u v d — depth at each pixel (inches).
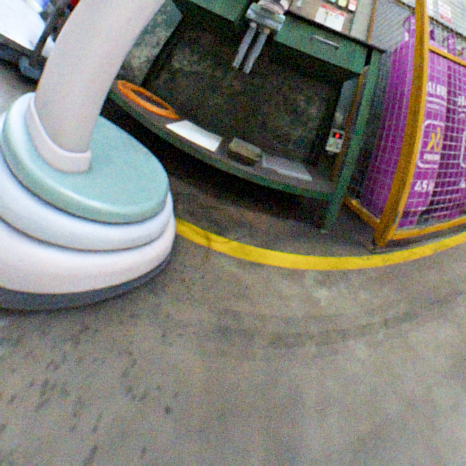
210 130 31.55
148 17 8.45
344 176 21.78
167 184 7.99
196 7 29.45
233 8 30.13
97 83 5.21
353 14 59.32
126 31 7.00
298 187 19.74
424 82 25.42
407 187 17.00
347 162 22.98
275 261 7.90
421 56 28.59
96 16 5.67
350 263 8.96
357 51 32.70
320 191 20.05
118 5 6.51
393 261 8.76
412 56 38.68
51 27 8.68
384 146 30.38
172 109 28.69
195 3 28.52
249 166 21.34
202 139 23.22
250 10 15.50
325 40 30.27
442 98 32.38
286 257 8.98
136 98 20.75
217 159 18.90
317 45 31.20
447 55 29.48
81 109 3.93
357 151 24.15
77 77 4.14
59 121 2.49
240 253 7.66
